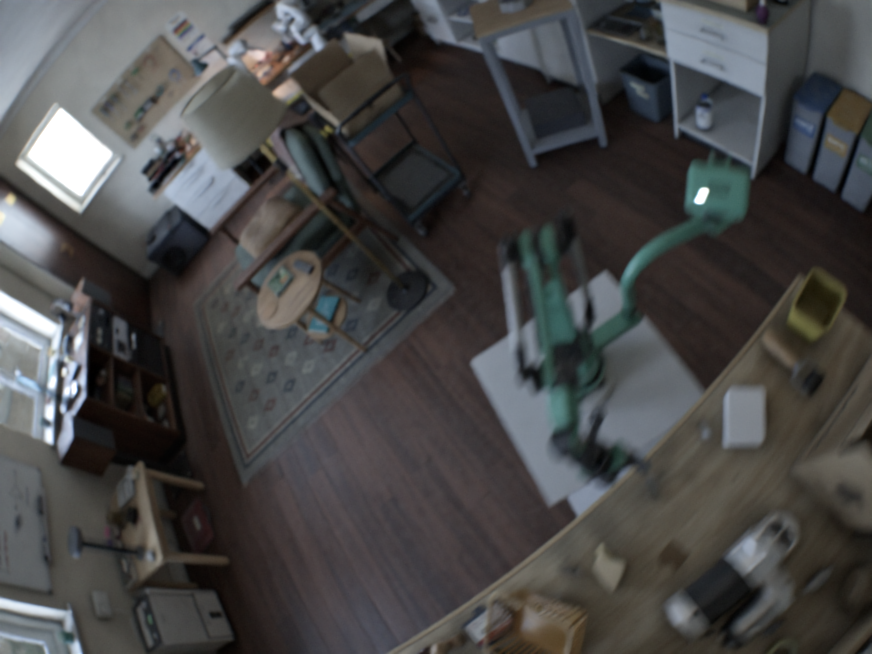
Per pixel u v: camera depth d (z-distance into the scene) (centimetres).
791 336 71.4
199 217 343.5
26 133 229.4
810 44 134.1
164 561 169.7
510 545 158.0
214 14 282.9
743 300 161.3
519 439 93.1
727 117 190.1
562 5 155.1
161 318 348.2
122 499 192.3
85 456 181.8
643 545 67.7
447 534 169.7
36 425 194.8
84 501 181.5
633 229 197.9
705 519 65.0
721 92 198.6
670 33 151.9
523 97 274.3
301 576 184.8
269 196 350.5
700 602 51.8
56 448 186.0
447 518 173.0
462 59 329.9
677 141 209.3
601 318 97.7
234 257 331.1
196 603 184.9
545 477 87.0
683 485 69.6
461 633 72.1
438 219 251.6
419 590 162.3
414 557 170.1
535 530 157.1
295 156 203.1
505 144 258.8
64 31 191.8
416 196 242.4
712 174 51.7
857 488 41.3
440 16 308.0
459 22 314.0
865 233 143.8
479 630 69.8
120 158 307.9
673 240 66.5
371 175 204.9
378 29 382.0
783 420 65.9
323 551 186.9
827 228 154.3
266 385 249.3
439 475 183.3
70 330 249.5
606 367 87.7
